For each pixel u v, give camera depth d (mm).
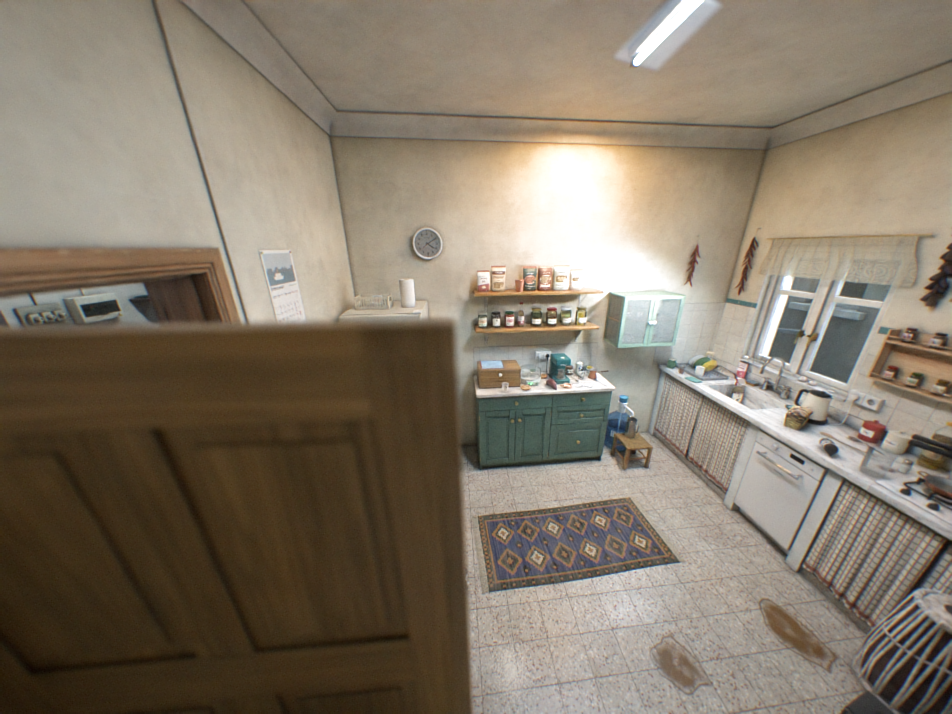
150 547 463
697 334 3347
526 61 1664
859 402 2164
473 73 1777
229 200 1279
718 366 3351
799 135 2486
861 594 1791
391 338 377
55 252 696
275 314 1565
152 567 477
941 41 1516
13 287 634
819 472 1952
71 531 445
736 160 2771
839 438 2102
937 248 1814
